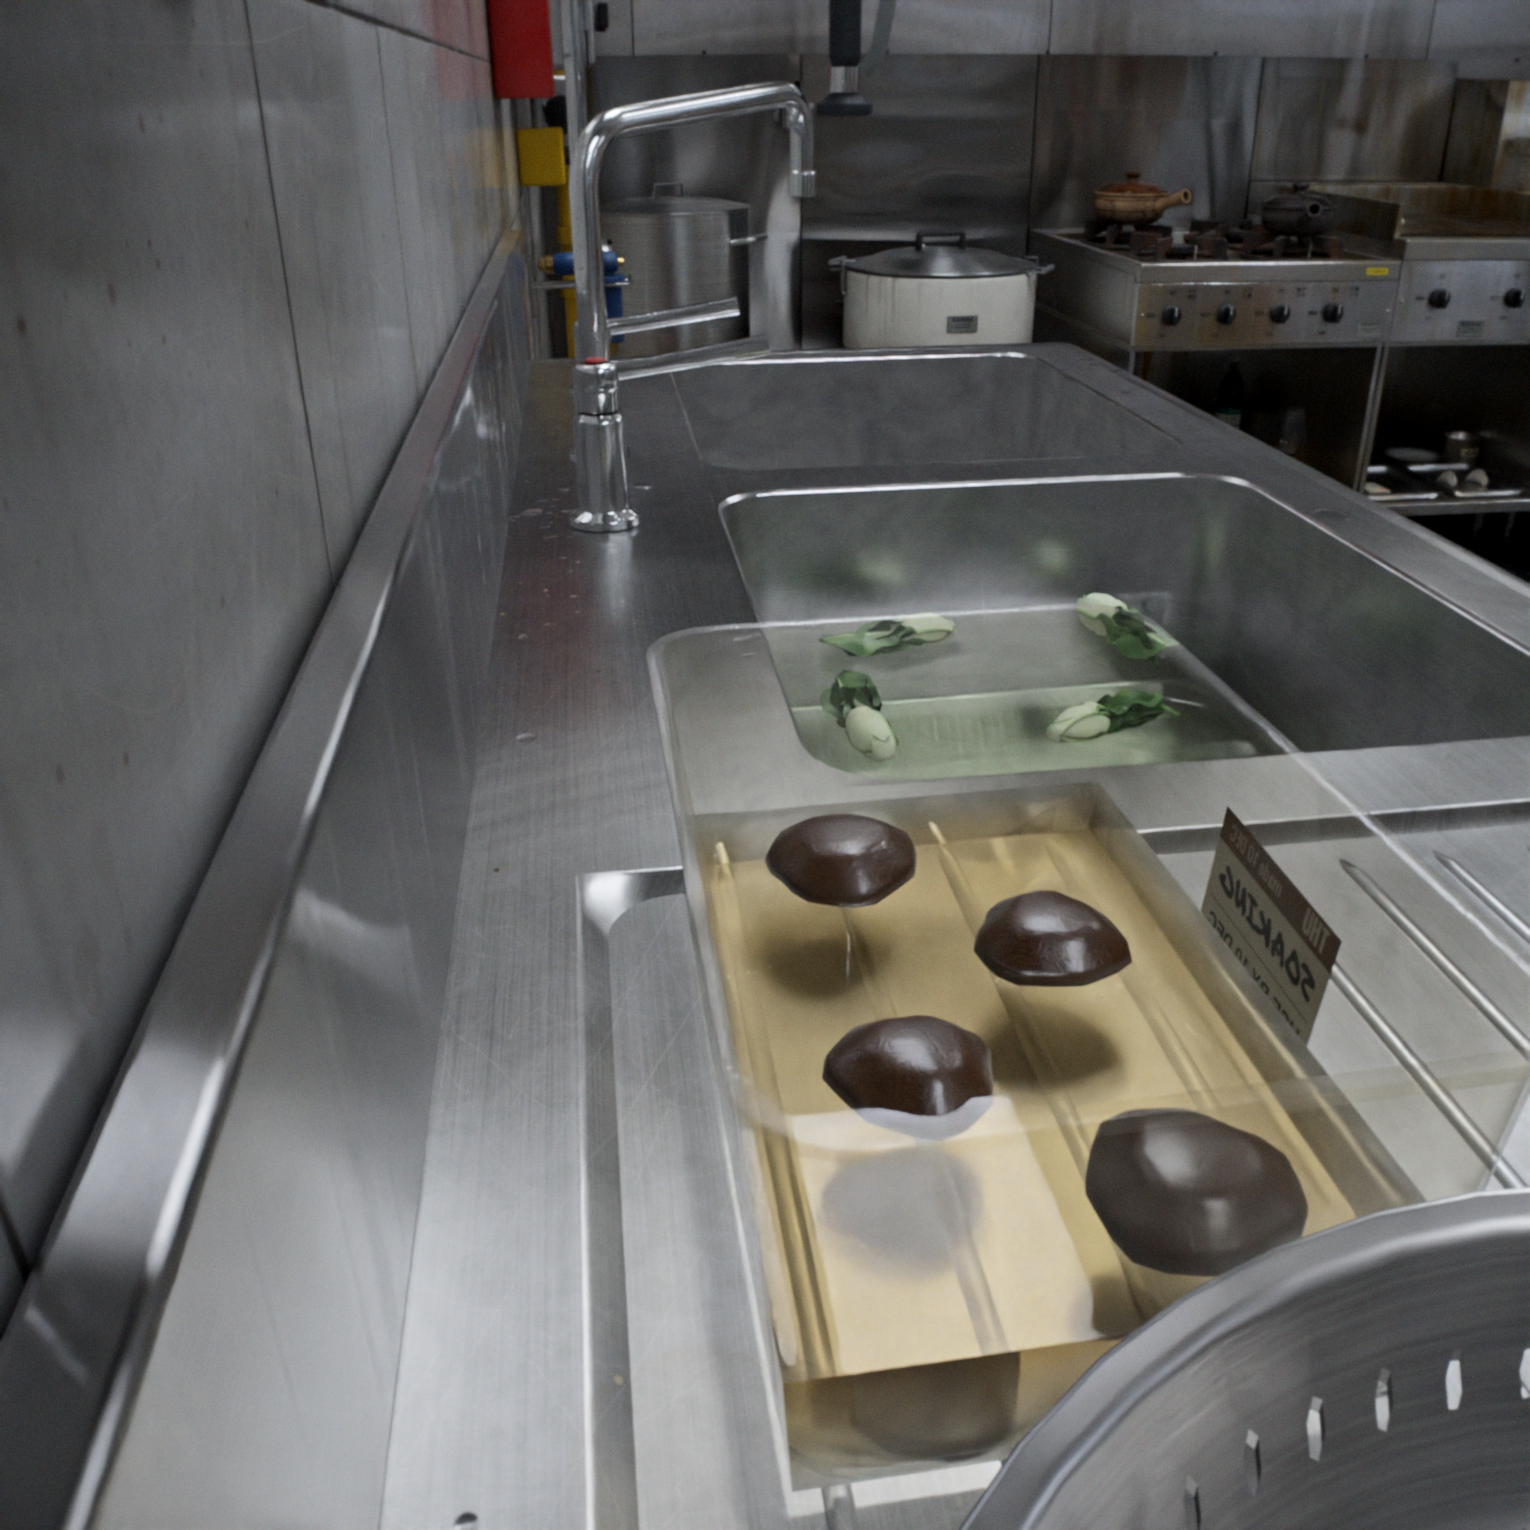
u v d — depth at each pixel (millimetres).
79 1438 162
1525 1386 342
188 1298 193
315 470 442
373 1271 326
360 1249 314
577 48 1296
